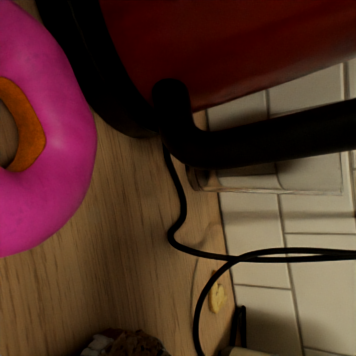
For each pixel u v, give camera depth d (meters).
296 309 0.446
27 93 0.139
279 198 0.423
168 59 0.194
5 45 0.128
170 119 0.190
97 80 0.201
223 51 0.187
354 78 0.366
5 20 0.127
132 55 0.197
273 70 0.200
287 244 0.432
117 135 0.247
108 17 0.189
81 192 0.153
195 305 0.351
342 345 0.432
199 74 0.201
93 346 0.189
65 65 0.149
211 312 0.391
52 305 0.181
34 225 0.128
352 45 0.188
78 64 0.197
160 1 0.177
